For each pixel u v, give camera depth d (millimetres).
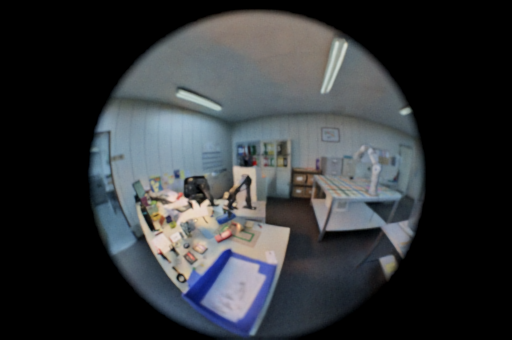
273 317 303
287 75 1033
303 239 1346
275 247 580
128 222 722
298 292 544
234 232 713
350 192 1055
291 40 379
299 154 2935
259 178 2165
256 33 325
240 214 1099
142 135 995
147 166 1191
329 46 295
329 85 955
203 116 2320
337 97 1294
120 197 657
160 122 1281
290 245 1269
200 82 1032
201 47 391
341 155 2403
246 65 843
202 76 906
